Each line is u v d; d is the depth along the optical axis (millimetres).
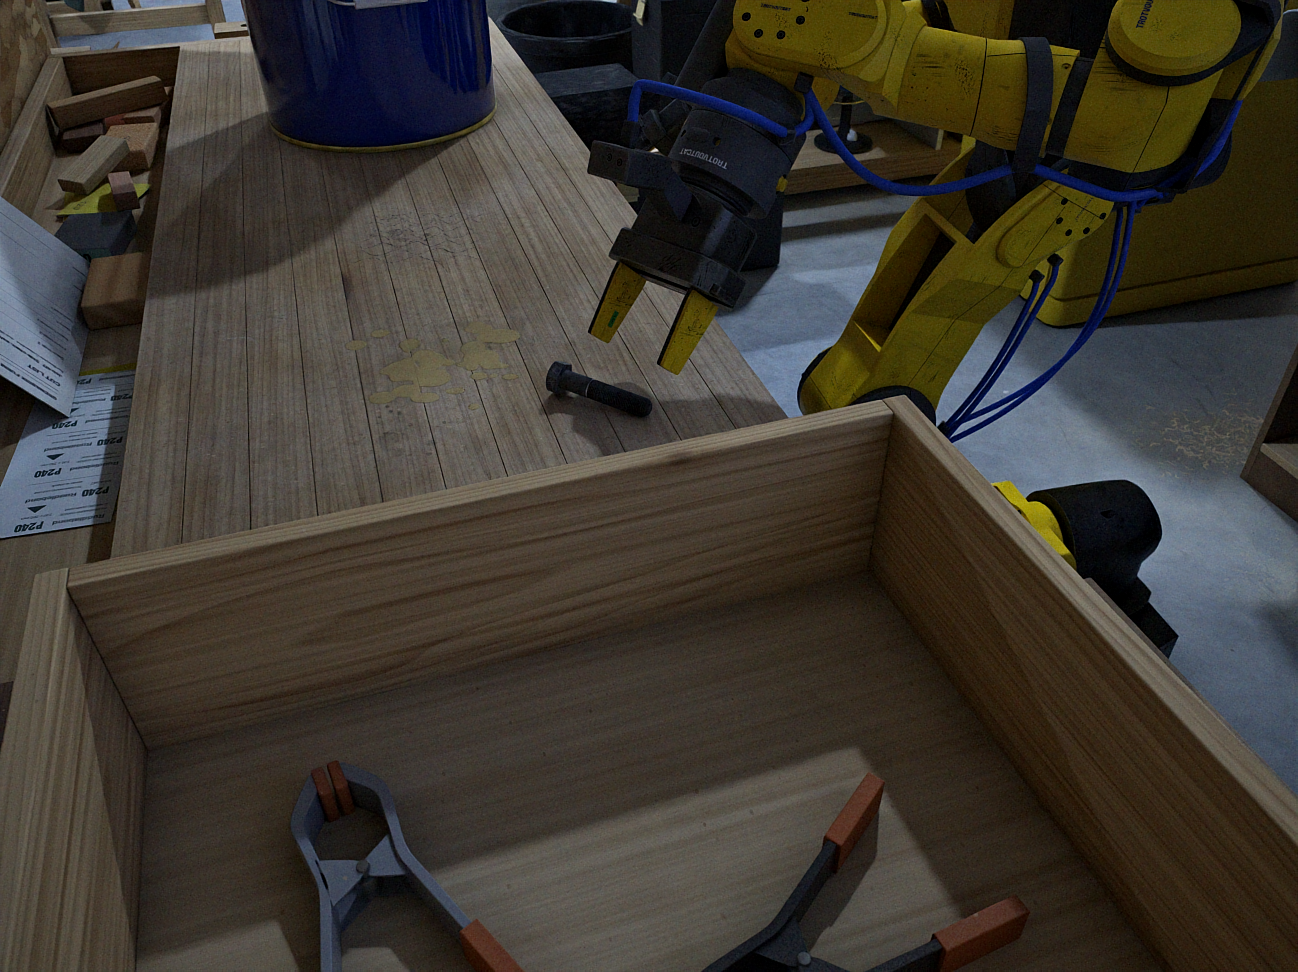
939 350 1267
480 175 1179
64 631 452
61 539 779
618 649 592
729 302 758
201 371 854
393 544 511
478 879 481
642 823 503
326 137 1230
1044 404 2404
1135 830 443
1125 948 452
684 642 596
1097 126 694
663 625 607
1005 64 705
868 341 1283
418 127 1234
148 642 499
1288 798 374
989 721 540
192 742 544
